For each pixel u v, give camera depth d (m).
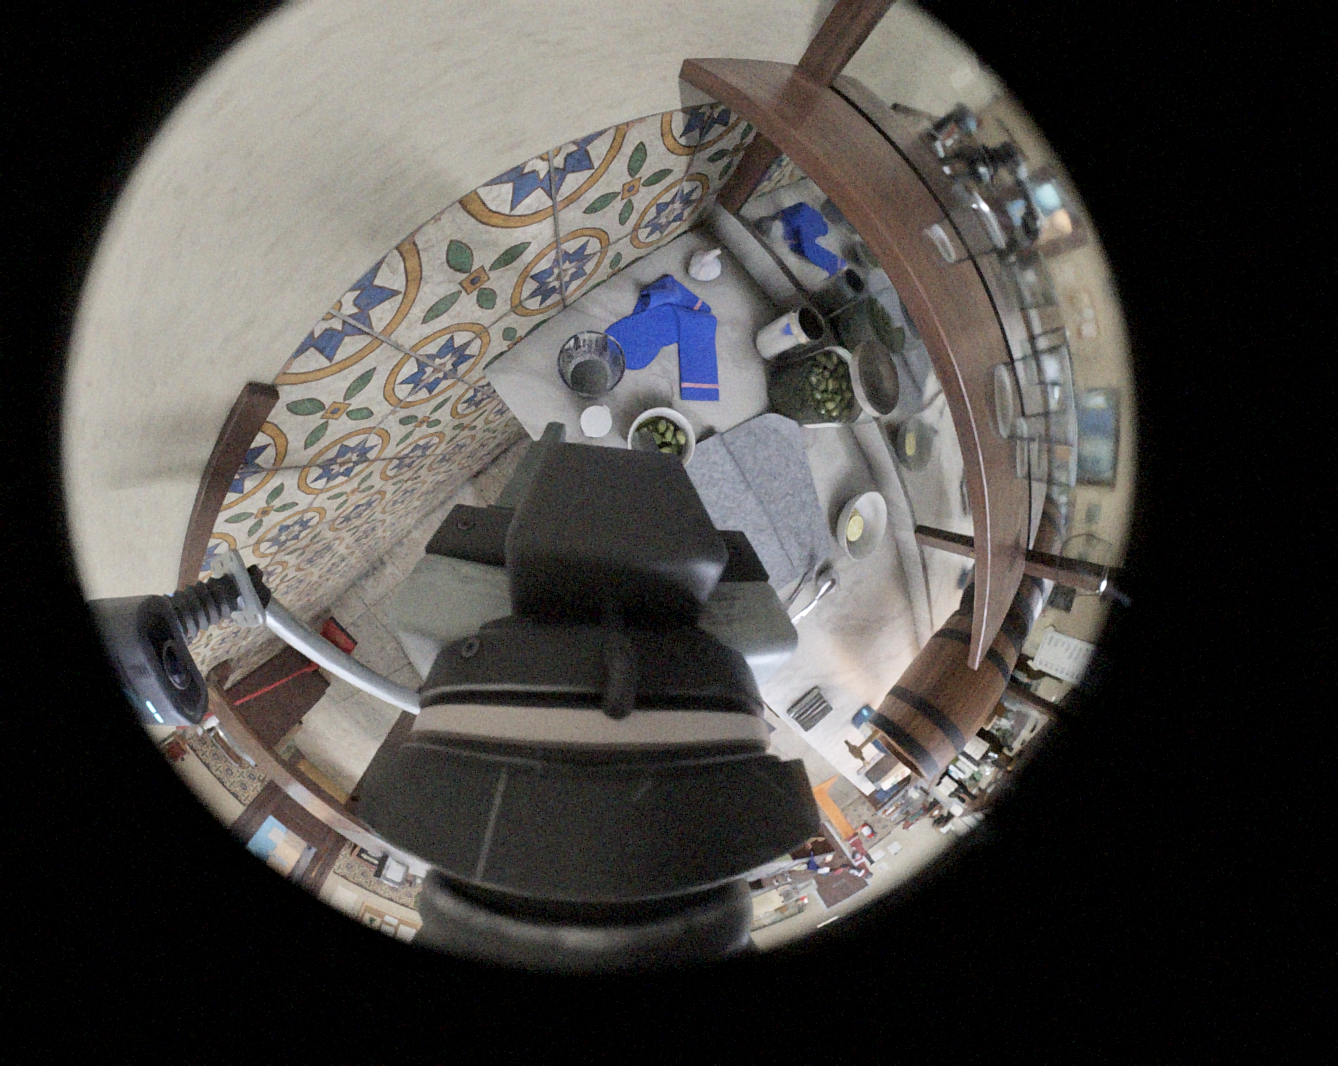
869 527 0.472
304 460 0.254
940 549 0.362
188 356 0.067
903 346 0.299
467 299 0.275
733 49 0.104
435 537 0.062
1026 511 0.138
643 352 0.461
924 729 0.174
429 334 0.278
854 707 0.503
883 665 0.509
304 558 0.452
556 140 0.157
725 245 0.480
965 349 0.121
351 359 0.213
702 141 0.235
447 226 0.175
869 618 0.500
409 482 0.662
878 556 0.500
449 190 0.147
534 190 0.197
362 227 0.123
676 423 0.449
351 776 1.170
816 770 1.470
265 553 0.292
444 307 0.259
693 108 0.176
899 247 0.116
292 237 0.089
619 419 0.465
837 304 0.370
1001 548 0.128
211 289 0.062
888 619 0.506
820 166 0.120
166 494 0.079
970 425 0.124
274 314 0.114
